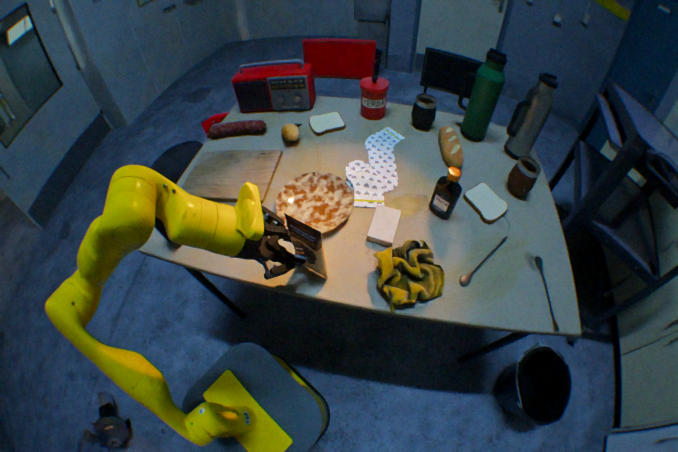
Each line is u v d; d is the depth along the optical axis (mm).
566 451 791
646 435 463
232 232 359
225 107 2343
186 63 3017
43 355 1030
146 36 2142
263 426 755
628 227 702
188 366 1129
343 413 1034
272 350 1186
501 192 693
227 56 3235
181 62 2915
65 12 1014
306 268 585
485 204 652
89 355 322
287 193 683
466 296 539
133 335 1194
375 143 795
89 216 1693
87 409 917
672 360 503
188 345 1186
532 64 2014
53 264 1441
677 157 405
